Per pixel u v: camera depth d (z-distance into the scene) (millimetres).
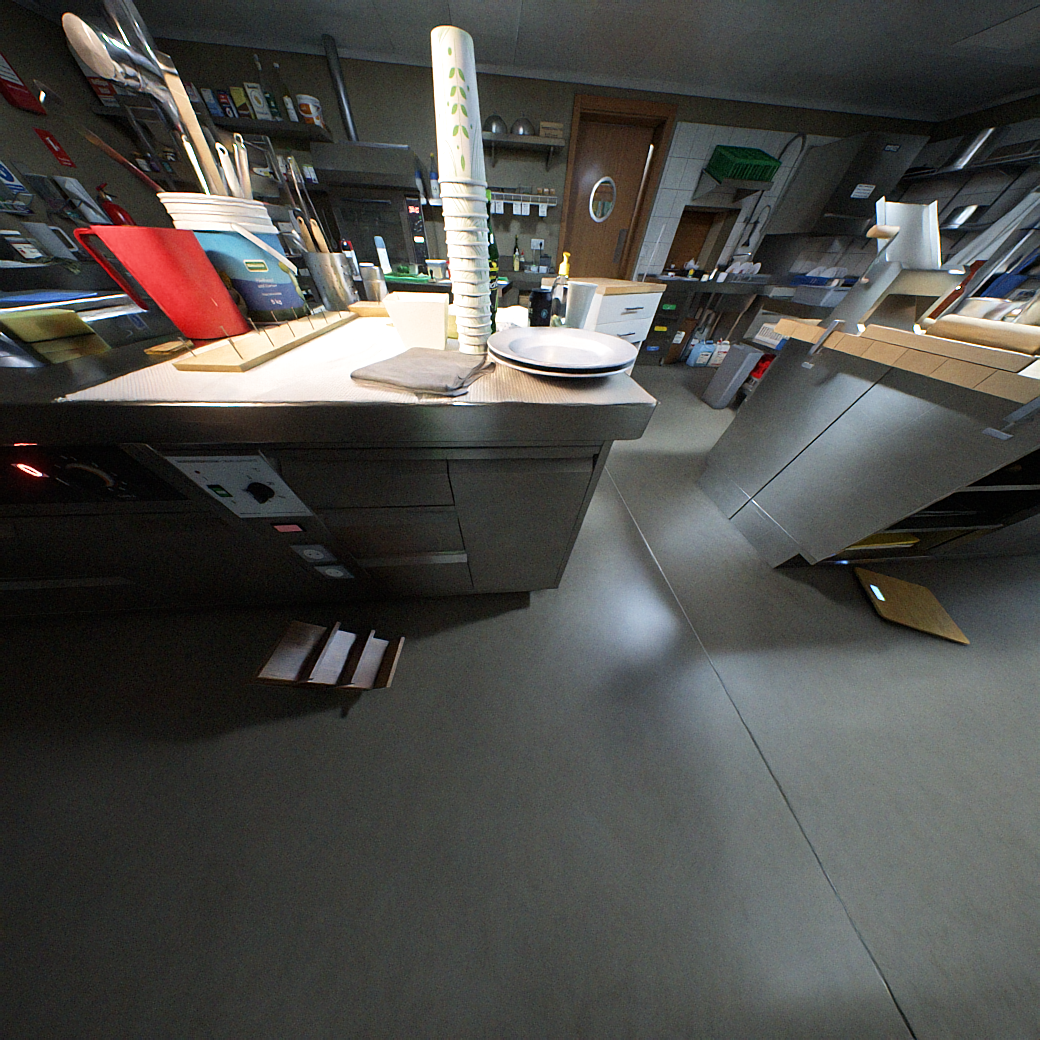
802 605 1139
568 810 694
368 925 566
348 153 2051
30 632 949
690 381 3192
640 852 650
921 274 804
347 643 795
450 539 710
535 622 1043
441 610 1064
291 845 637
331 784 711
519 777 734
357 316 777
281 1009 501
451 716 824
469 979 529
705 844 662
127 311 732
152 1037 480
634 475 1772
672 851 653
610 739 799
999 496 978
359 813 677
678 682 914
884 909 605
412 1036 489
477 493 580
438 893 598
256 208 567
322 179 2092
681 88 2332
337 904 583
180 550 656
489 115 2365
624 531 1407
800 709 872
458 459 529
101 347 501
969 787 754
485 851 642
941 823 703
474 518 648
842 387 994
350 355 523
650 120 2470
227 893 588
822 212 2540
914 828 695
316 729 790
